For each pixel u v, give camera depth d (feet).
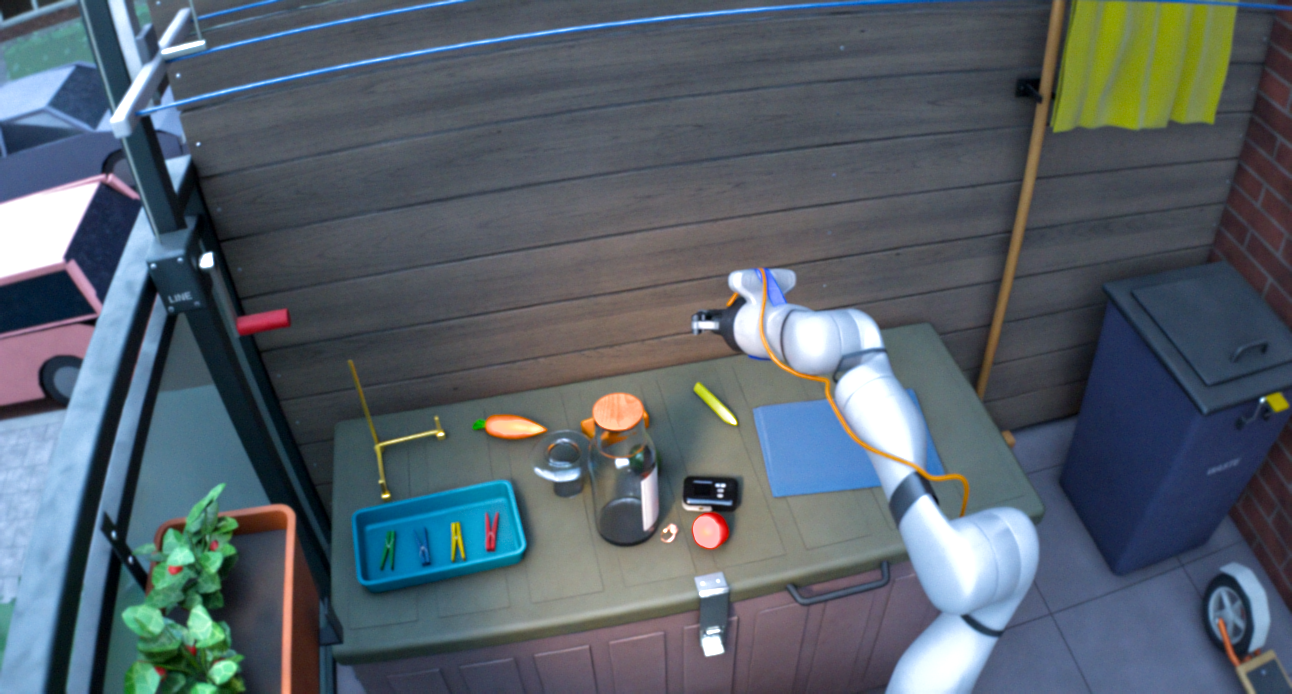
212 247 4.861
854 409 3.159
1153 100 4.320
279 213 4.840
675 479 5.113
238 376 4.419
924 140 5.314
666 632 4.766
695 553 4.725
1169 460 5.399
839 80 4.996
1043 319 6.519
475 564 4.625
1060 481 7.007
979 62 5.021
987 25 4.867
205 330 4.169
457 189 4.976
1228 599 5.544
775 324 3.628
